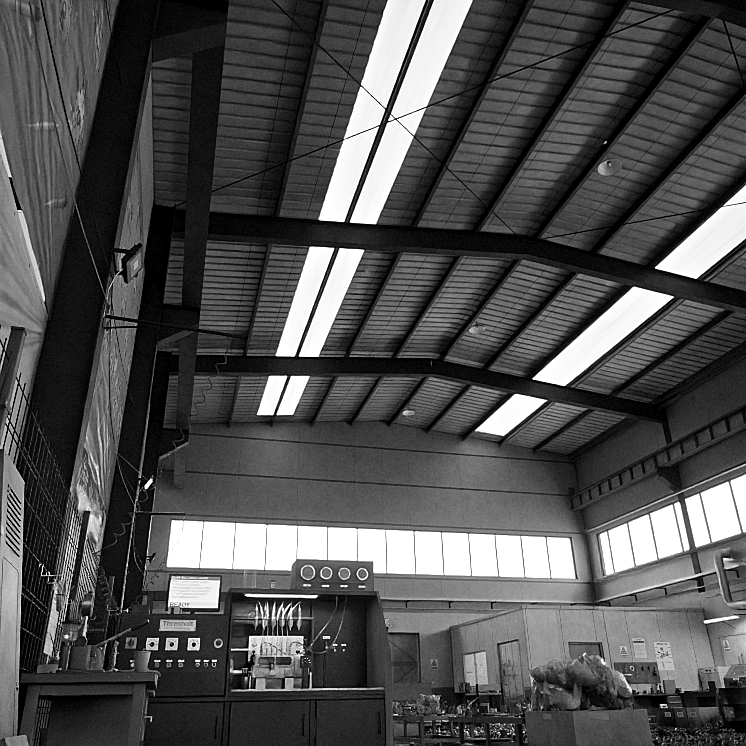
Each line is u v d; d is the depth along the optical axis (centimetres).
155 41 639.1
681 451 1985.6
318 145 1203.9
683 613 1898.9
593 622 1816.3
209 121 823.5
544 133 1213.9
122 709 349.1
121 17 653.7
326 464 2358.6
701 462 1982.9
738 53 1095.2
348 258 1531.3
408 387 2237.4
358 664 609.6
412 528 2342.6
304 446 2365.3
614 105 1200.0
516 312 1796.5
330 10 964.6
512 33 1016.9
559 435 2432.2
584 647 1788.2
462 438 2545.9
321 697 526.1
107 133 591.6
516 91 1144.0
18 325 418.8
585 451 2571.4
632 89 1166.7
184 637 518.5
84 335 508.0
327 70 1057.1
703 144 1261.8
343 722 522.7
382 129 1158.9
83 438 480.2
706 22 1031.0
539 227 1492.2
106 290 515.8
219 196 1289.6
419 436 2501.4
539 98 1161.9
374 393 2251.7
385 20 993.1
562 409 2287.1
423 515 2373.7
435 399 2302.9
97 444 813.3
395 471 2416.5
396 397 2304.6
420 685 1454.1
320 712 521.4
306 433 2387.9
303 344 1881.4
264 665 541.9
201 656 516.0
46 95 413.5
